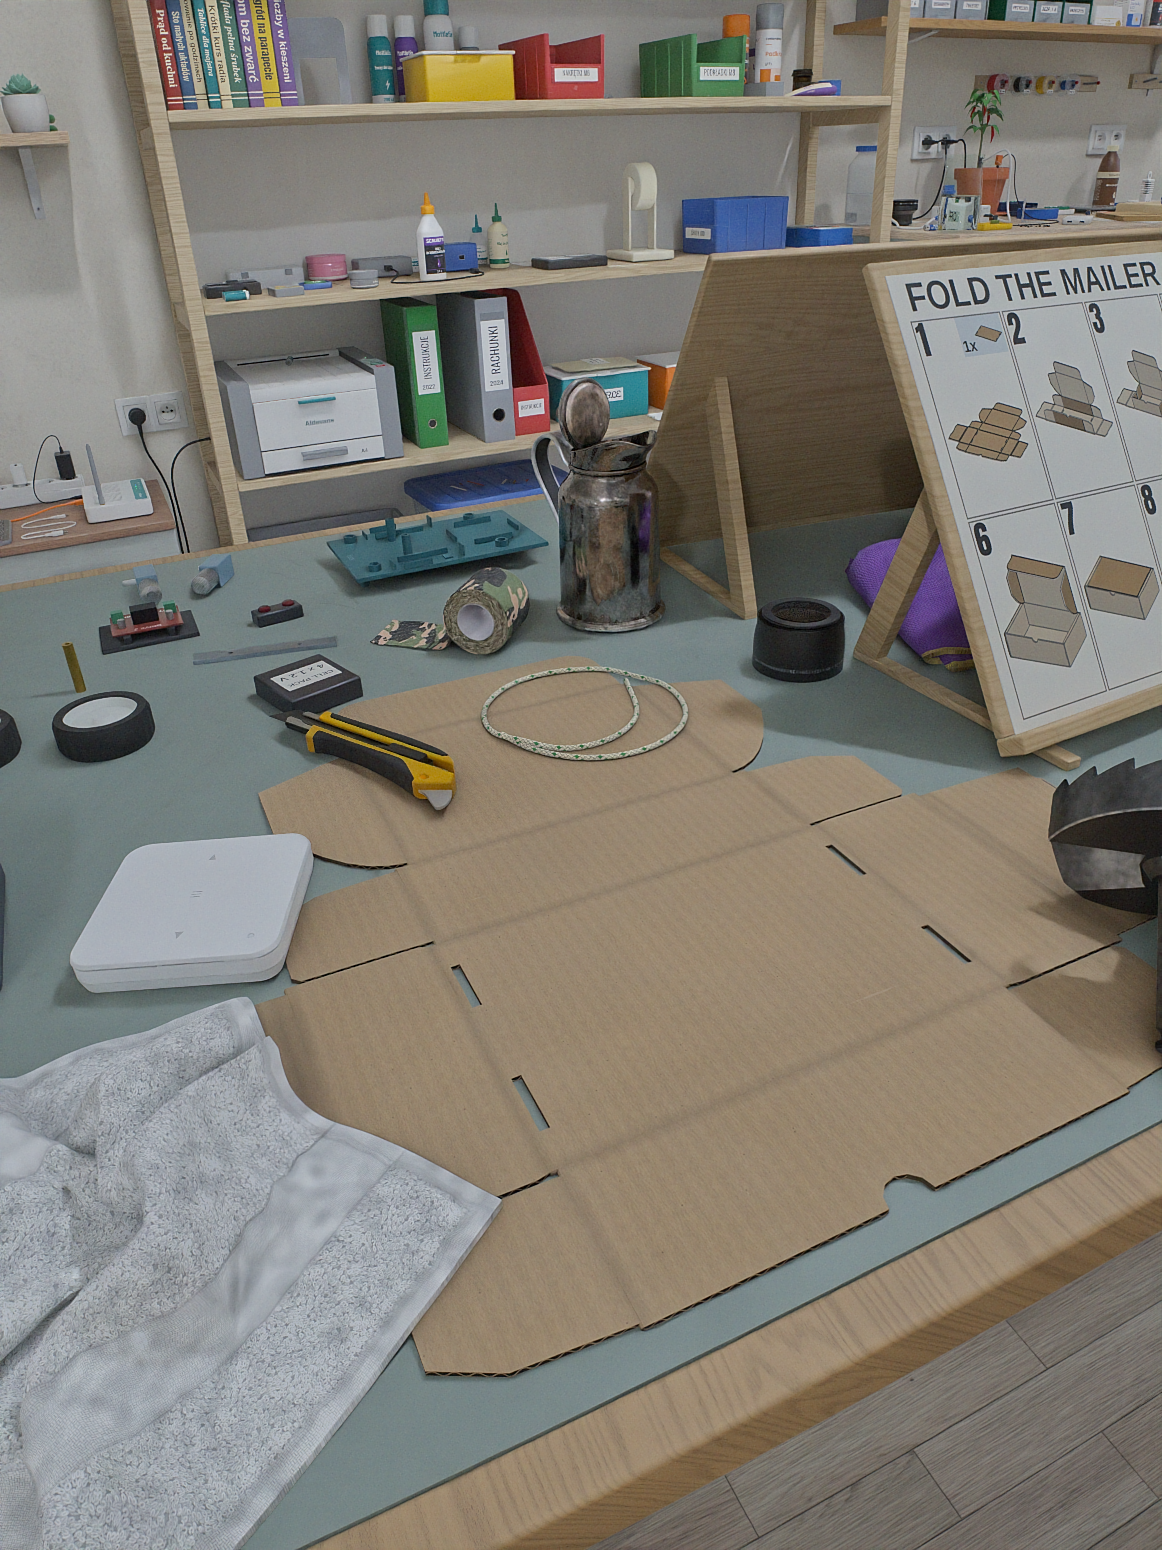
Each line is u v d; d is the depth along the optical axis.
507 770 0.680
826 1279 0.369
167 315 2.384
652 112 2.488
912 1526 0.939
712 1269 0.371
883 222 2.622
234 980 0.510
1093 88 3.116
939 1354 0.372
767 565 1.002
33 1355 0.345
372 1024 0.484
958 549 0.654
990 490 0.668
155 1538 0.291
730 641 0.851
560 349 2.806
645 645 0.850
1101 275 0.727
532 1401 0.336
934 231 2.597
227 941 0.510
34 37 2.056
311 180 2.378
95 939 0.518
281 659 0.852
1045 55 3.016
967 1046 0.459
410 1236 0.382
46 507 2.340
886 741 0.701
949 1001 0.484
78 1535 0.280
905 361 0.652
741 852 0.592
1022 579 0.672
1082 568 0.693
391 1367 0.347
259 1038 0.445
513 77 2.211
